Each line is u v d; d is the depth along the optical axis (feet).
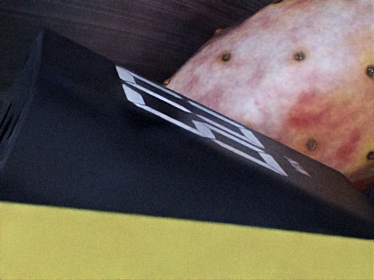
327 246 0.234
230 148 0.427
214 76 0.647
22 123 0.362
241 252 0.222
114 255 0.210
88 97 0.386
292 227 0.396
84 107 0.379
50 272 0.195
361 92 0.628
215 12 0.728
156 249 0.217
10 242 0.211
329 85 0.627
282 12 0.662
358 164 0.645
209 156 0.399
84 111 0.377
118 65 0.502
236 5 0.732
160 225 0.236
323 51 0.633
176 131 0.402
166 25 0.718
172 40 0.729
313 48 0.634
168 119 0.417
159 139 0.389
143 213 0.372
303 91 0.627
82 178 0.366
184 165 0.386
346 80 0.627
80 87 0.389
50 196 0.363
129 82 0.463
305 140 0.628
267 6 0.677
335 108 0.627
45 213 0.235
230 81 0.640
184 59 0.746
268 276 0.207
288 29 0.648
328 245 0.235
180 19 0.719
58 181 0.363
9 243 0.210
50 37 0.474
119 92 0.420
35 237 0.216
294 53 0.634
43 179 0.361
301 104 0.627
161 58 0.736
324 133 0.629
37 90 0.372
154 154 0.382
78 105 0.378
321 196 0.428
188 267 0.207
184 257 0.213
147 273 0.201
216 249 0.222
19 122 0.362
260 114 0.628
